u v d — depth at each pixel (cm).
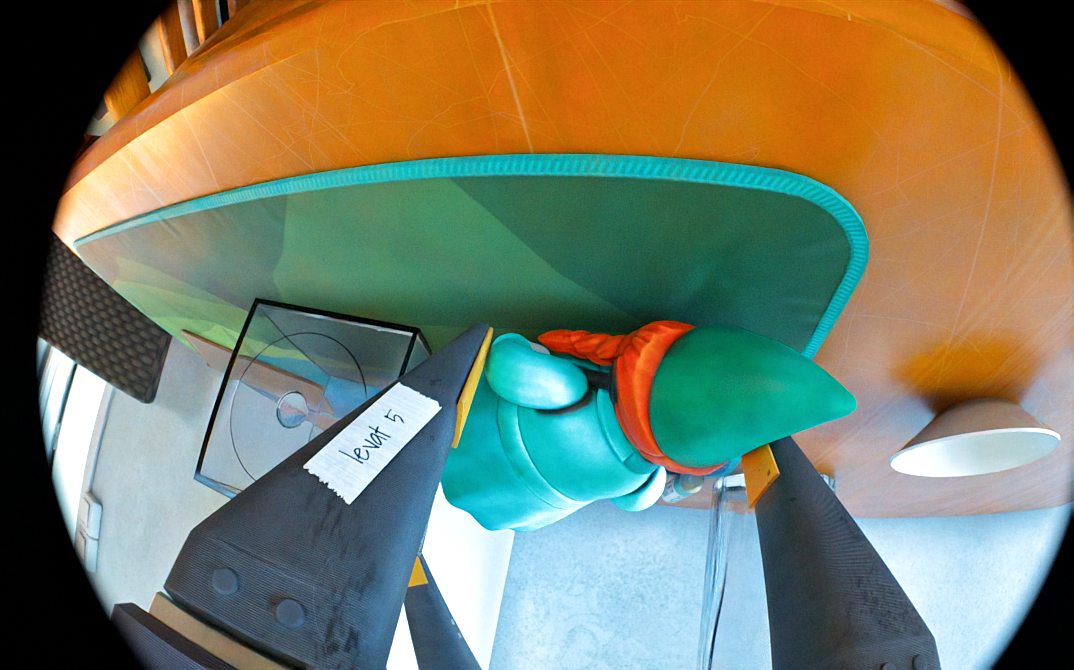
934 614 32.4
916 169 6.1
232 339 22.5
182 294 17.8
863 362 12.5
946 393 12.9
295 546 5.7
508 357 12.0
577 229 9.8
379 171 9.0
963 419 12.1
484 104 7.3
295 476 6.7
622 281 11.3
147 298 19.8
